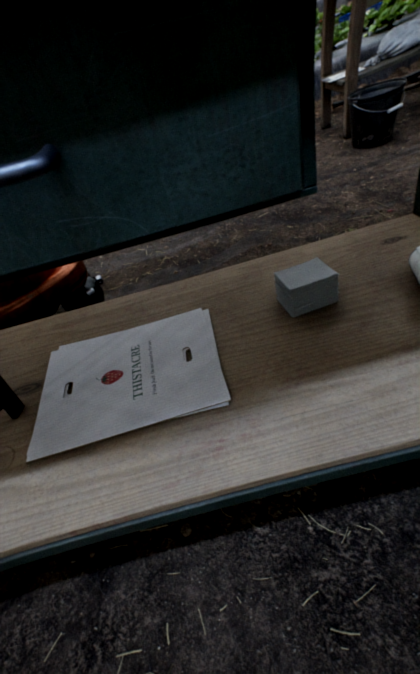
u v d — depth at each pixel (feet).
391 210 5.505
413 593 2.171
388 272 2.922
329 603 2.203
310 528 2.501
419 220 3.394
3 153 0.840
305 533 2.498
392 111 7.273
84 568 2.654
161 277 5.627
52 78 0.778
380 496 2.567
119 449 2.216
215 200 0.962
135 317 3.261
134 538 2.728
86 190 0.906
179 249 6.201
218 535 2.607
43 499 2.080
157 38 0.765
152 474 2.038
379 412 2.014
